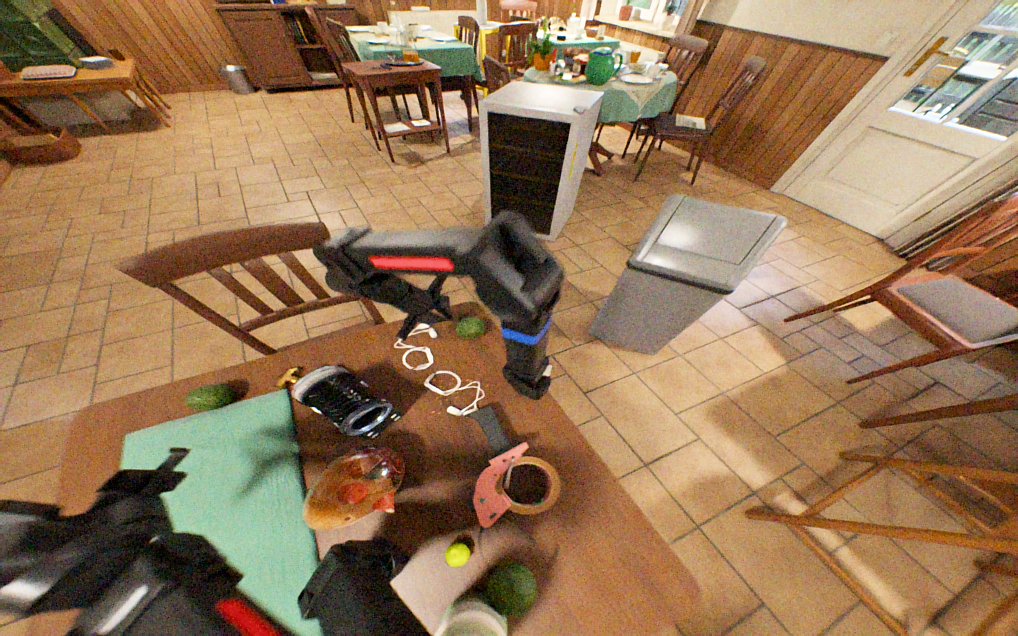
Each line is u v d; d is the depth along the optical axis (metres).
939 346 1.184
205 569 0.251
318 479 0.447
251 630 0.205
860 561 1.059
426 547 0.474
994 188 1.724
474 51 2.714
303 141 2.953
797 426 1.353
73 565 0.231
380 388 0.636
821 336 1.676
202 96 3.603
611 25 3.143
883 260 2.117
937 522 1.141
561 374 1.473
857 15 1.879
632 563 0.471
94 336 1.511
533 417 0.609
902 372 1.549
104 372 1.395
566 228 2.218
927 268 2.079
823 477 1.225
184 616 0.205
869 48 1.901
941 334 1.173
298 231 0.748
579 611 0.435
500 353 0.700
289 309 0.917
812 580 1.023
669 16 2.705
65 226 2.030
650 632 0.425
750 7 2.248
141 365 1.423
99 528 0.262
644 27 2.866
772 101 2.390
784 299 1.844
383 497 0.448
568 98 1.518
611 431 1.310
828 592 1.005
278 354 0.677
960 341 1.128
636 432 1.311
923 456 1.291
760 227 0.933
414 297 0.501
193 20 3.245
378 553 0.397
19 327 1.528
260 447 0.549
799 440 1.314
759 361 1.560
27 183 2.331
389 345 0.702
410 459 0.553
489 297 0.313
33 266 1.792
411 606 0.432
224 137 2.945
